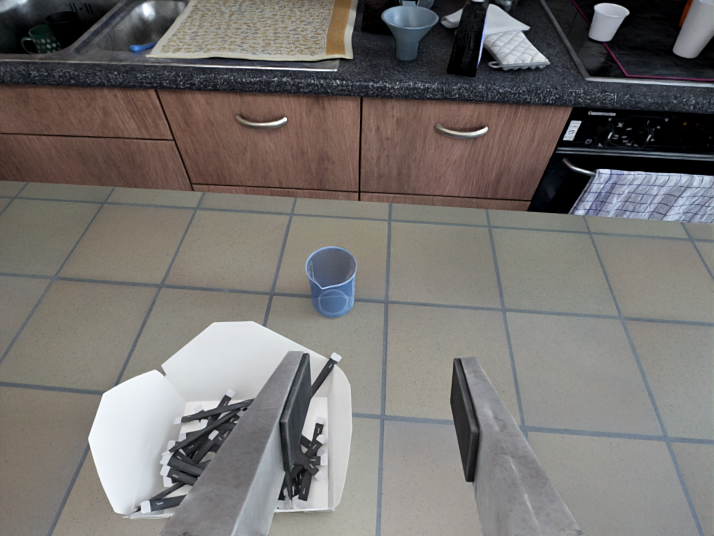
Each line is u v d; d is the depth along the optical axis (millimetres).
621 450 545
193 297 692
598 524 492
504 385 600
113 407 443
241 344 494
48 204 829
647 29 1009
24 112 969
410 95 858
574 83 846
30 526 485
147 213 815
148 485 472
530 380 605
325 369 526
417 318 670
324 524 490
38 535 479
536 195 1063
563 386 600
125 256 746
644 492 513
